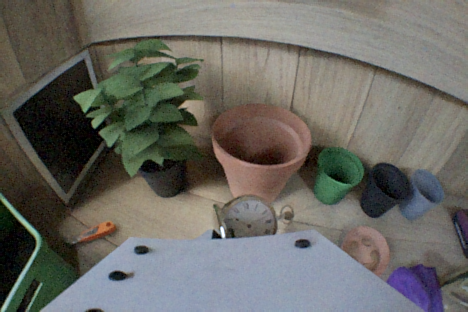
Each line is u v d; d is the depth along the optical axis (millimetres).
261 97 396
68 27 383
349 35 241
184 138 282
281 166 264
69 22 380
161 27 326
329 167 392
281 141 379
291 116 350
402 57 224
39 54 332
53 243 289
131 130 279
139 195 389
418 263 250
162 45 248
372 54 244
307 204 374
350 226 332
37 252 162
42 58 344
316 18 244
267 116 378
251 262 65
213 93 425
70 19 379
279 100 387
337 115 363
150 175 319
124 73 255
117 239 317
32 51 311
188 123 299
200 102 450
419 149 327
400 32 203
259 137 398
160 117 241
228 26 296
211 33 311
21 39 272
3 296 174
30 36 291
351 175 360
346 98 335
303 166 444
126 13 321
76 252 286
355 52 254
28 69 316
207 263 65
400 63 231
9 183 314
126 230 332
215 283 52
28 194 371
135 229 335
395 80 274
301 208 368
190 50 375
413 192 296
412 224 312
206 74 400
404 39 206
